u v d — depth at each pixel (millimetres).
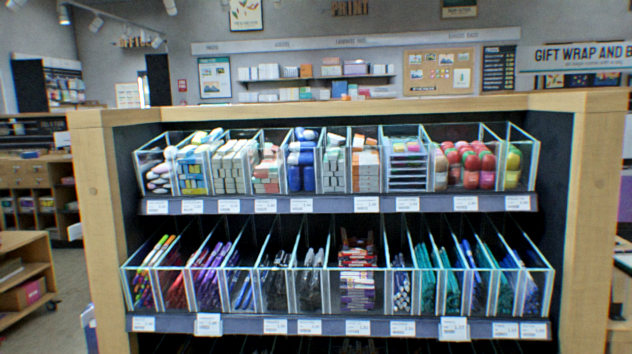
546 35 6593
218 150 950
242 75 6921
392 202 913
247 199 945
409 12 6721
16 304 2780
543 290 942
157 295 927
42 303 2939
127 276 928
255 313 893
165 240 1002
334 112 1053
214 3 6979
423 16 6712
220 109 1079
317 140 1122
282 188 977
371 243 999
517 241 1095
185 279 921
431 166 932
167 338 1117
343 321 868
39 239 3003
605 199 778
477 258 978
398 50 6840
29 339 2687
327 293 943
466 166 897
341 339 1180
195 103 7313
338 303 908
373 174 917
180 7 7043
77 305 3134
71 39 9005
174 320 903
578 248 799
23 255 3039
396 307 876
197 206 955
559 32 6567
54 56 8494
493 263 895
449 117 1079
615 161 765
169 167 981
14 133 4670
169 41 7162
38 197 4379
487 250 940
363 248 1007
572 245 805
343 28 6859
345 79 7002
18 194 4404
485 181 902
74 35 9102
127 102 9263
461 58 6749
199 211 954
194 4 7013
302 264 1061
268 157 1038
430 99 1026
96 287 912
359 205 913
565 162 831
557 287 874
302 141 999
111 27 9014
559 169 857
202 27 7068
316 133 1027
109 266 900
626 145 2939
